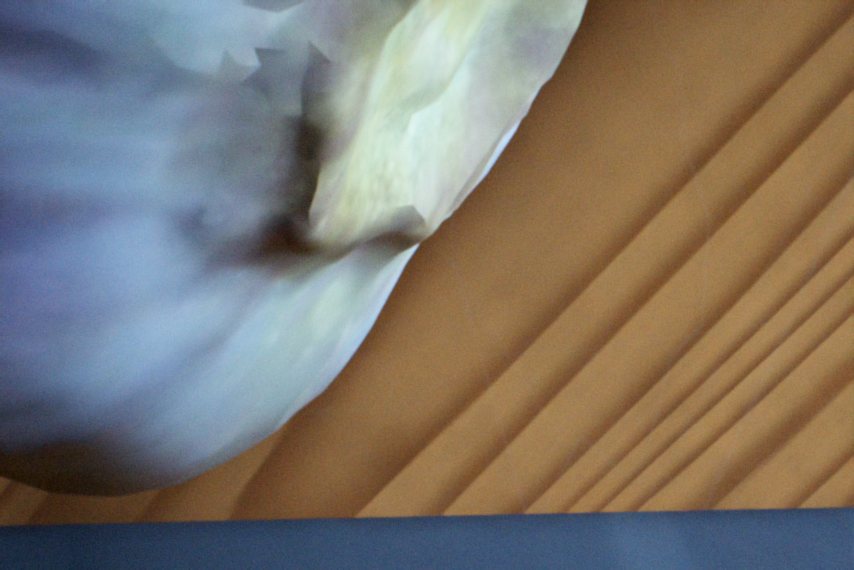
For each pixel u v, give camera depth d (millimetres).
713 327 159
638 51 151
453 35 109
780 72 152
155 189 101
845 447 164
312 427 160
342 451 161
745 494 165
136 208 101
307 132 100
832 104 153
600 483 164
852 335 160
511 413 161
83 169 99
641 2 149
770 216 156
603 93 152
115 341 105
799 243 157
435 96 110
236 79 98
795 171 155
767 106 153
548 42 114
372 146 107
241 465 161
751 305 159
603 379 160
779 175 155
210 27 96
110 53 95
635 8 149
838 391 162
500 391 160
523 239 155
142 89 97
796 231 157
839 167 155
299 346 116
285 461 161
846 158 155
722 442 163
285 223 104
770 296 159
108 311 104
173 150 100
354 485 162
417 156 111
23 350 103
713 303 159
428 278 156
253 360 115
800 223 157
